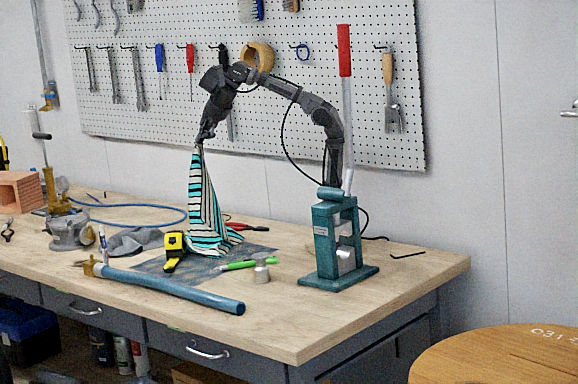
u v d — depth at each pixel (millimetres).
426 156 2727
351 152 2495
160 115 3504
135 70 3504
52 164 4190
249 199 3317
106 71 3671
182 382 2933
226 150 3334
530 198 2520
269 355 2224
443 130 2660
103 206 3579
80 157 4012
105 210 3545
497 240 2631
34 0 3887
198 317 2420
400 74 2682
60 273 2876
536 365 2209
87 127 3868
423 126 2706
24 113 4157
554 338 2339
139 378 3487
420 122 2679
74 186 3980
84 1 3653
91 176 3990
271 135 3118
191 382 2892
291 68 2973
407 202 2822
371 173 2891
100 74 3705
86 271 2820
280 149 3106
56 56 3939
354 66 2792
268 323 2336
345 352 2387
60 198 3801
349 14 2752
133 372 3643
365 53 2750
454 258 2647
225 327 2339
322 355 2321
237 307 2394
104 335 3683
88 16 3661
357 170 2928
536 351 2280
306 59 2893
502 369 2209
